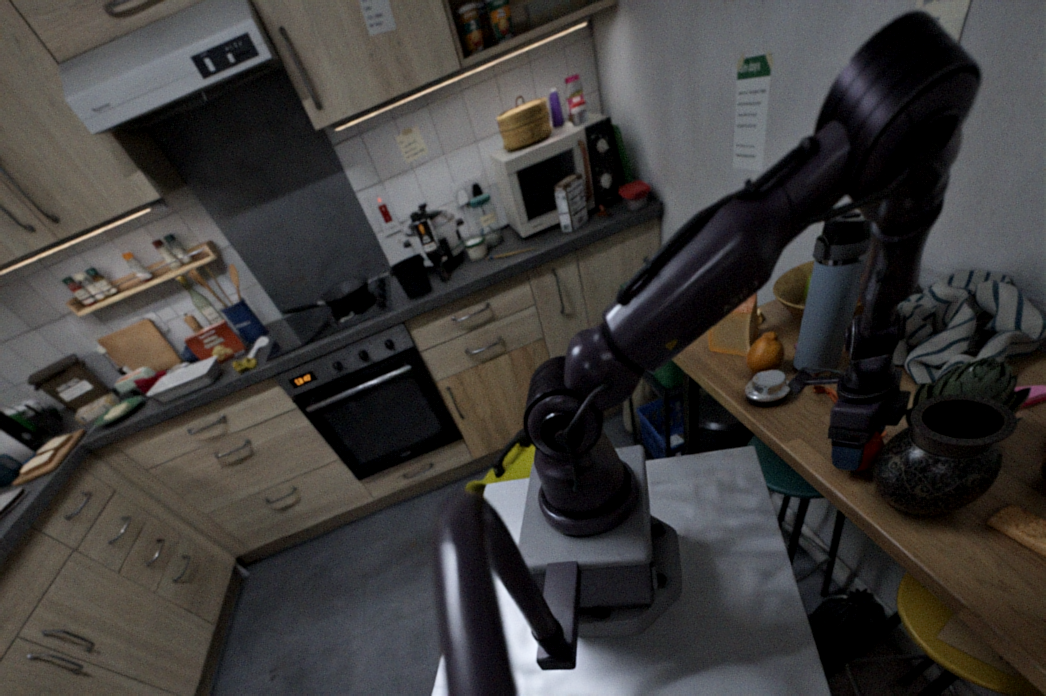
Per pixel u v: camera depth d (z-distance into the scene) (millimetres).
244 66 1243
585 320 1943
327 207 1839
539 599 361
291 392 1801
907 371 772
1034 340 684
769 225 300
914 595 785
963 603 514
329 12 1301
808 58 911
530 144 1637
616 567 504
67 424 1922
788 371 858
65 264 1747
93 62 1215
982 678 681
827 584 1427
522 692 608
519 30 1624
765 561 634
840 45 841
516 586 333
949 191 761
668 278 328
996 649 495
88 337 1933
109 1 1188
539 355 2001
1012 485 587
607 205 1814
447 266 1839
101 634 1551
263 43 1223
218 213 1761
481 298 1761
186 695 1770
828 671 1223
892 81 246
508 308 1817
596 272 1810
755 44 1019
